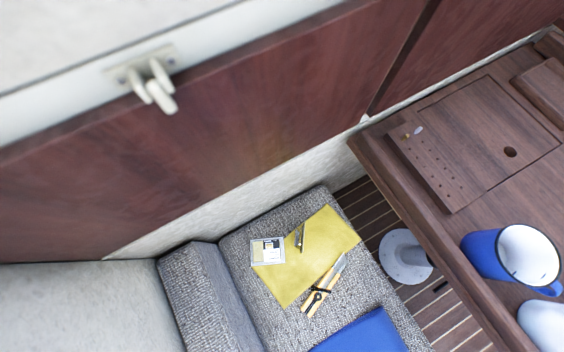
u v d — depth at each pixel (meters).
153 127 0.174
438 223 0.373
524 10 0.345
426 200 0.425
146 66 0.144
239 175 0.337
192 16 0.136
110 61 0.134
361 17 0.185
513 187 0.431
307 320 0.605
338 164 0.659
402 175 0.441
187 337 0.455
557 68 0.500
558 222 0.410
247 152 0.287
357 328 0.590
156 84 0.138
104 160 0.178
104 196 0.217
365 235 1.107
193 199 0.328
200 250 0.526
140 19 0.123
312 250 0.657
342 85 0.263
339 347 0.578
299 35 0.169
